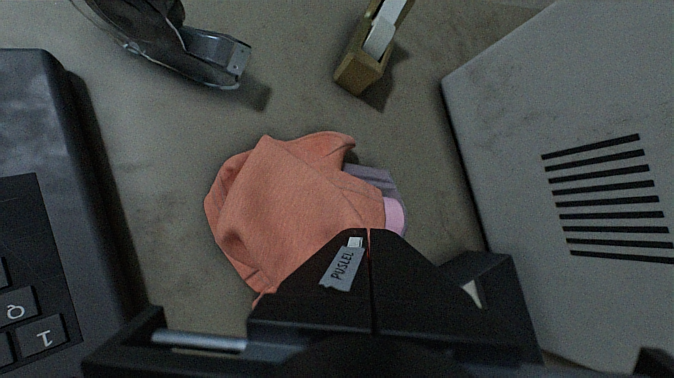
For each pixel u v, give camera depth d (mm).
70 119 148
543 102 218
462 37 353
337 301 71
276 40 231
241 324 186
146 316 74
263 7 230
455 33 348
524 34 218
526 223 254
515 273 253
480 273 230
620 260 198
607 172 192
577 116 200
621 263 198
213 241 186
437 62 323
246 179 180
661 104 163
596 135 193
